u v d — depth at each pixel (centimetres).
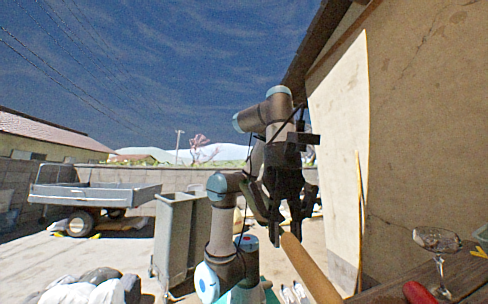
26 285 91.7
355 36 112.9
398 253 73.8
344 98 125.1
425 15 65.0
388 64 87.7
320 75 158.6
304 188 24.5
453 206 53.5
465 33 50.1
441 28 58.8
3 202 161.2
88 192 196.7
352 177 113.2
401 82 80.1
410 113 75.4
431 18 62.5
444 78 59.4
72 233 182.9
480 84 46.7
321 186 149.4
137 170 339.0
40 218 210.1
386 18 86.9
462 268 31.4
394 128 84.1
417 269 35.6
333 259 123.1
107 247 171.6
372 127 98.8
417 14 68.8
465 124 51.8
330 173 138.0
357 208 106.0
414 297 23.4
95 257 146.9
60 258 133.9
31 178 221.3
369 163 99.7
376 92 96.3
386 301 27.5
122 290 83.1
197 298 105.8
